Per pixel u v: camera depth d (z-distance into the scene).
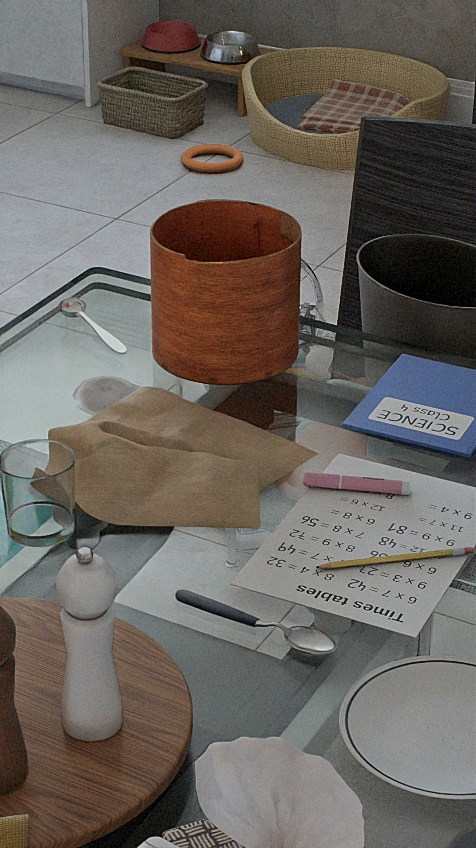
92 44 5.170
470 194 2.620
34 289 4.124
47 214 4.525
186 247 2.251
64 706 1.504
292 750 1.225
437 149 2.614
